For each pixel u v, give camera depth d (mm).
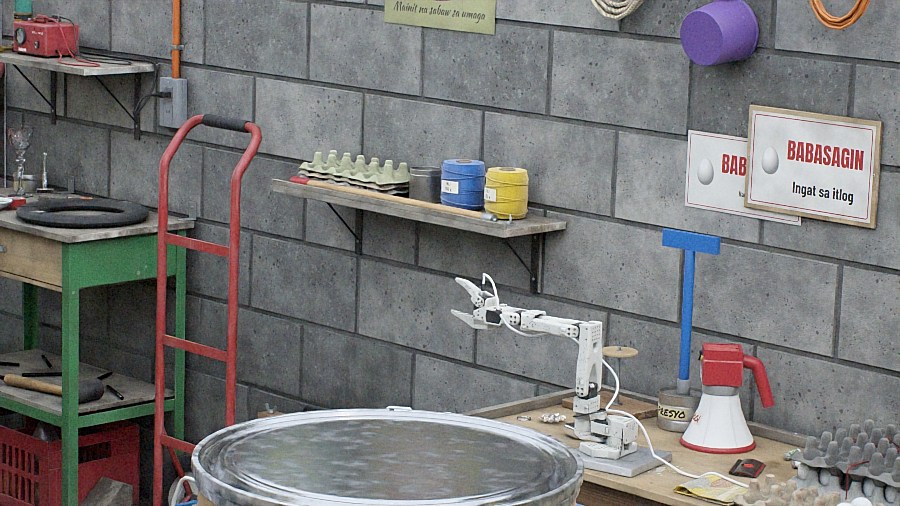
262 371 5891
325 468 3342
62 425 5846
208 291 6011
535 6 5089
